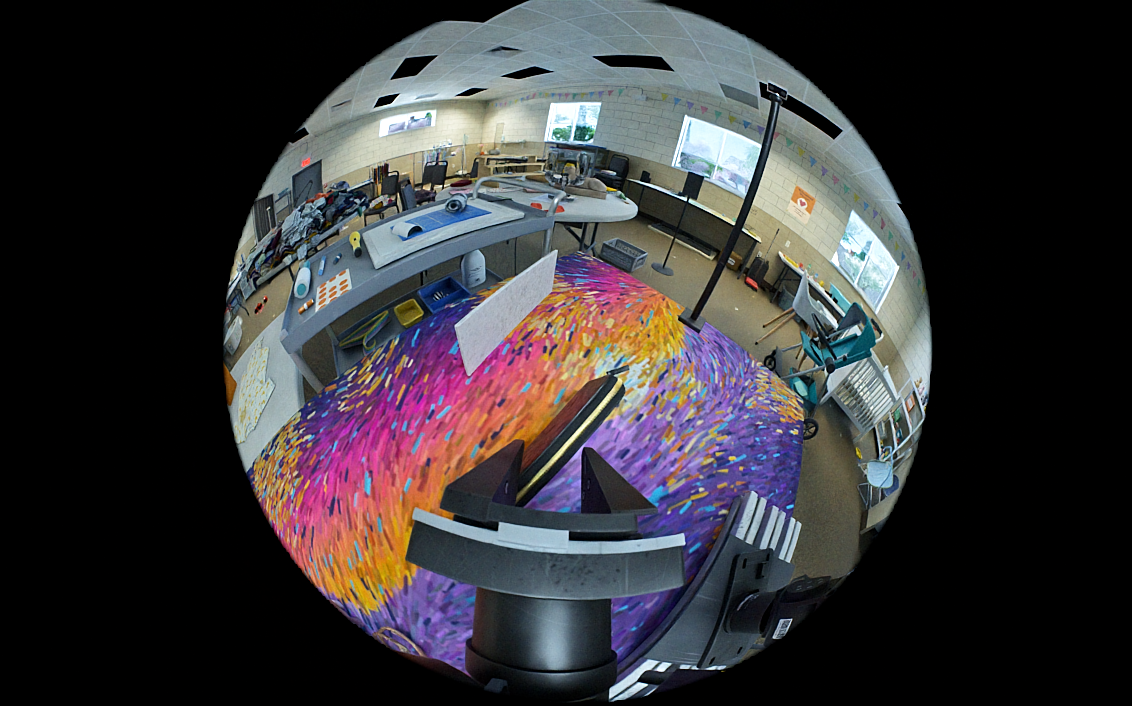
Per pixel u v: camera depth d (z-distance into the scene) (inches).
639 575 2.07
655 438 12.49
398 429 9.91
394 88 51.45
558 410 12.83
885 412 30.31
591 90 116.56
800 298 58.32
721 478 10.97
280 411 7.40
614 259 96.89
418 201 84.58
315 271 13.88
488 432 11.20
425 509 7.66
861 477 33.64
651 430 12.82
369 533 5.52
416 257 15.27
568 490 9.94
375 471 7.92
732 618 3.19
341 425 8.63
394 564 4.99
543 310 18.26
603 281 22.71
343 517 5.28
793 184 78.26
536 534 2.38
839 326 41.07
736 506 9.17
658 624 4.89
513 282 13.68
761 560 5.46
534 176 70.27
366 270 14.73
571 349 16.02
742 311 92.59
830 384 58.01
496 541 2.31
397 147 140.07
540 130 168.88
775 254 114.55
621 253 89.96
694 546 8.14
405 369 12.46
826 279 91.77
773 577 4.62
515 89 136.41
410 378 12.15
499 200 29.11
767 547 6.45
